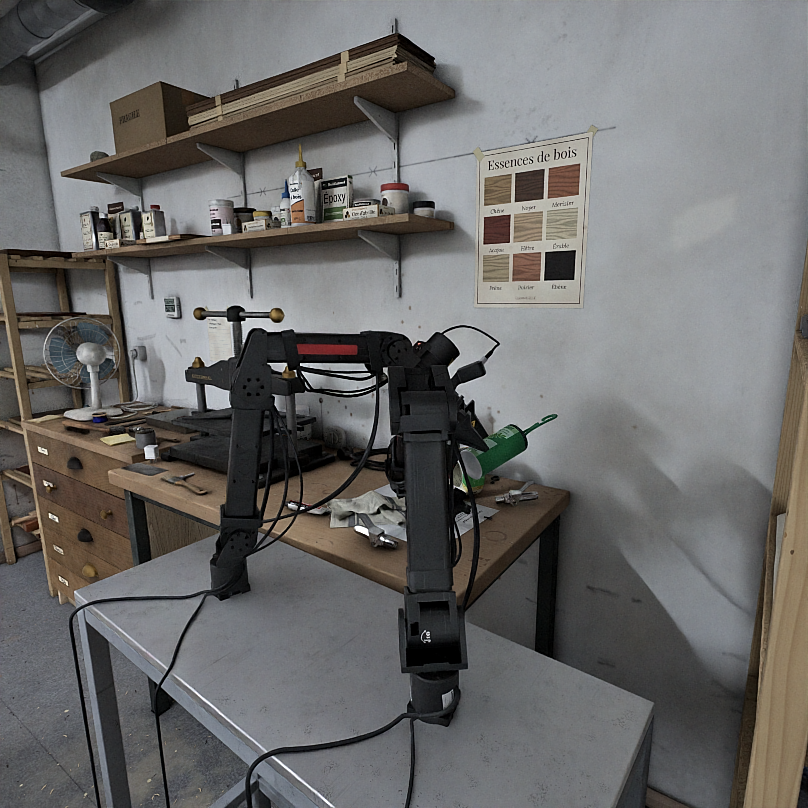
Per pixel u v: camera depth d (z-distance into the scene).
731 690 1.249
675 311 1.179
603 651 1.420
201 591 0.895
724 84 1.058
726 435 1.163
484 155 1.371
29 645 2.101
